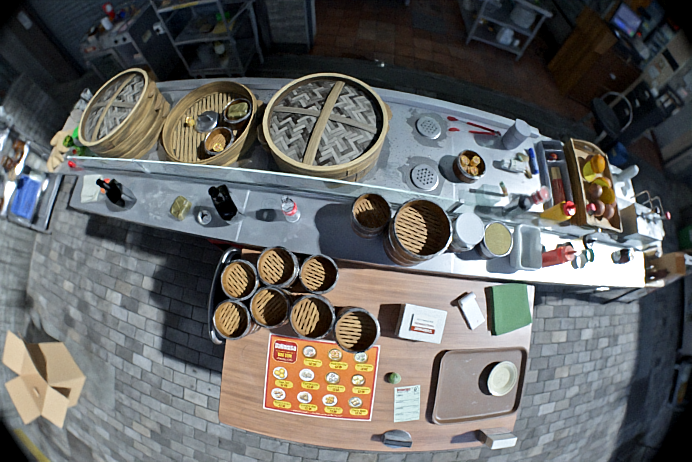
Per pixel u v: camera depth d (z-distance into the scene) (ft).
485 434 2.436
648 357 4.708
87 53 4.806
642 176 6.882
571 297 5.533
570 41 6.406
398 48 7.754
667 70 3.283
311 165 2.853
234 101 3.332
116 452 3.950
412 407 2.745
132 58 5.770
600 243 3.098
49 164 3.256
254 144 3.400
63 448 3.484
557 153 3.353
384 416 2.715
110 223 5.890
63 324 4.933
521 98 7.399
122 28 4.493
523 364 2.833
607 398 4.504
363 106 3.089
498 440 2.235
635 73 4.708
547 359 5.080
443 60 7.675
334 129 2.937
